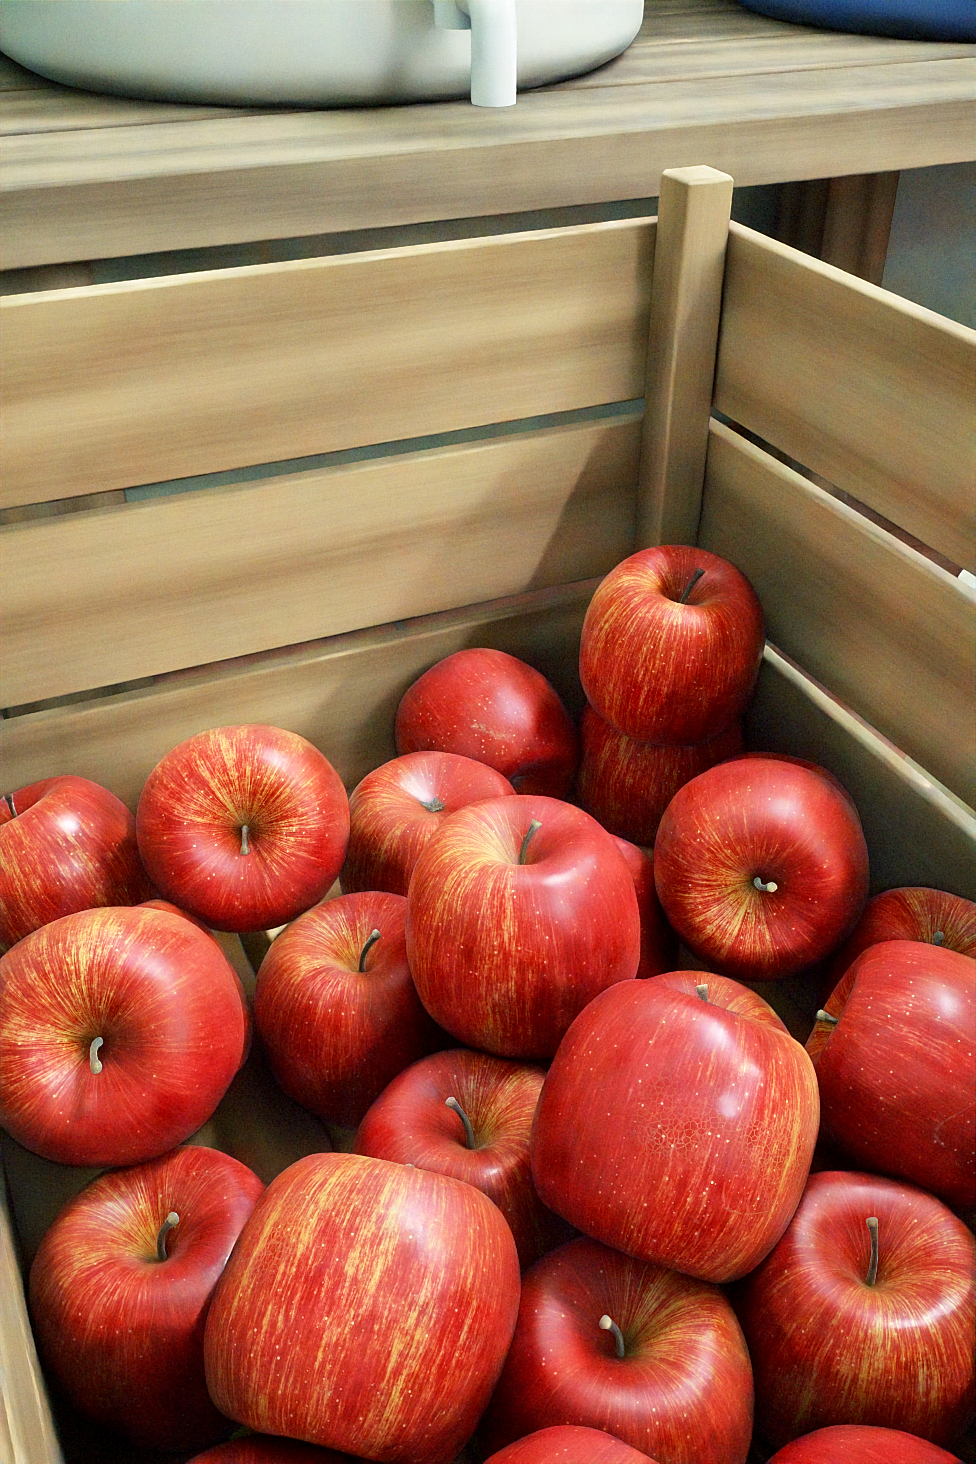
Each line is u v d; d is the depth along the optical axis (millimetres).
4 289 639
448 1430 329
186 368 511
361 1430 319
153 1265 379
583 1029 378
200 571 557
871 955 420
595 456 608
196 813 469
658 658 534
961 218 1509
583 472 610
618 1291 369
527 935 406
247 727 491
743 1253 355
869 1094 394
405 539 589
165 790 471
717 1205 348
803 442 542
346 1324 321
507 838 440
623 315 577
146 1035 382
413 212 677
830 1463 326
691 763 580
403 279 529
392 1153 402
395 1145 403
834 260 1347
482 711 583
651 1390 343
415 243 1276
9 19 767
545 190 698
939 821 520
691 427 594
